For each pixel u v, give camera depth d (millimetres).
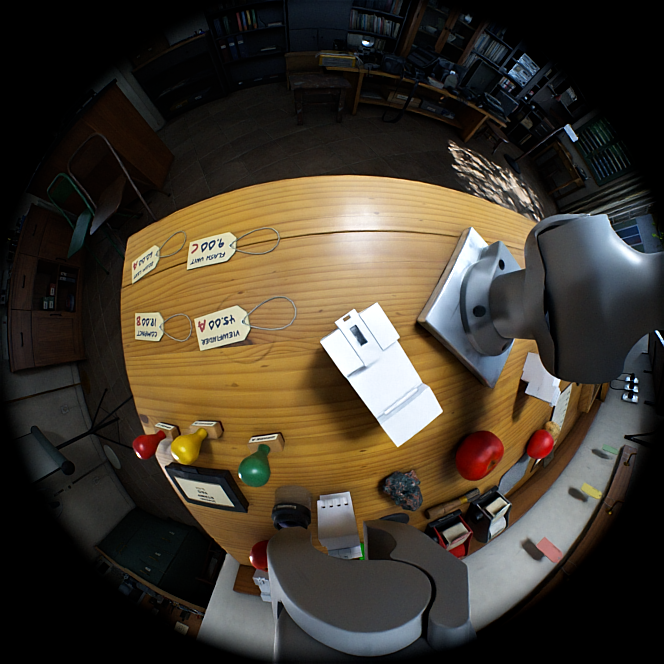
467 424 170
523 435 187
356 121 948
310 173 921
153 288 137
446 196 167
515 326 104
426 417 91
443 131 1033
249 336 149
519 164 1182
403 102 840
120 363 789
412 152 990
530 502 139
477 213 171
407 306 161
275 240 150
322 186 154
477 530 137
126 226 775
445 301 146
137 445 81
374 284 158
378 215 158
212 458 144
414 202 162
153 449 95
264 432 150
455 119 928
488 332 132
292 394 152
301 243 152
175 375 141
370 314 91
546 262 64
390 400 98
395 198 160
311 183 153
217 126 834
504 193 1091
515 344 177
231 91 797
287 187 150
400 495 130
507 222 178
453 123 920
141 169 523
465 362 155
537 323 80
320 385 154
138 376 135
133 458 769
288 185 151
